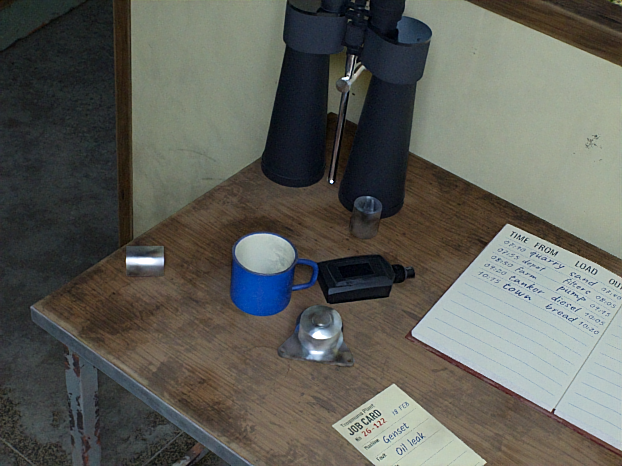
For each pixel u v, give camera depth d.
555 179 1.443
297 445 1.100
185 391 1.141
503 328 1.259
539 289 1.324
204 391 1.145
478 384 1.201
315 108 1.386
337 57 1.587
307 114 1.386
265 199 1.430
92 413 1.390
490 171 1.510
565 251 1.393
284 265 1.273
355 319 1.263
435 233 1.415
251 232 1.371
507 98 1.425
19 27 3.056
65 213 2.497
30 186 2.563
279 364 1.190
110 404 2.051
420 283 1.329
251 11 1.655
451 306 1.283
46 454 1.939
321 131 1.422
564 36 1.317
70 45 3.116
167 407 1.130
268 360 1.192
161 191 2.071
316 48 1.316
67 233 2.440
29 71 2.976
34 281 2.300
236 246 1.229
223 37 1.727
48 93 2.898
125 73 1.942
